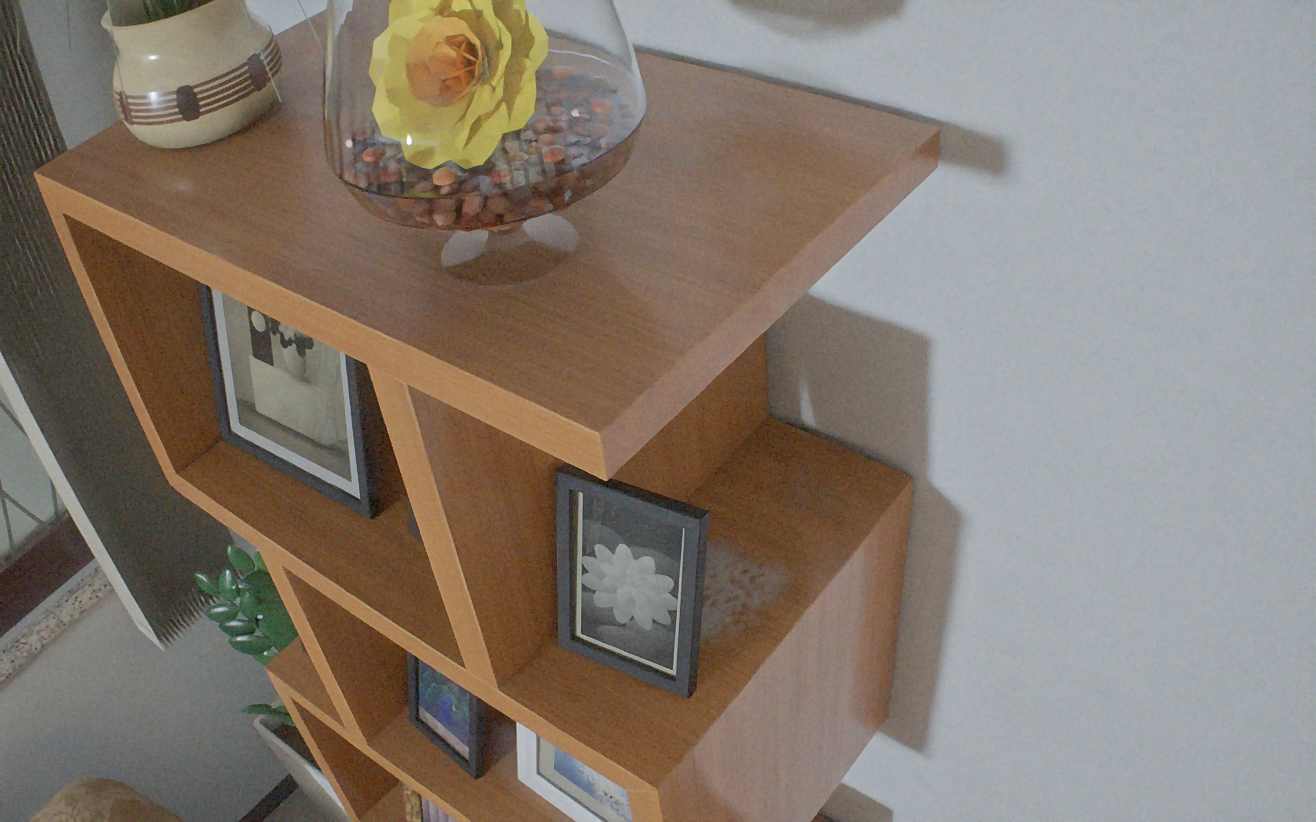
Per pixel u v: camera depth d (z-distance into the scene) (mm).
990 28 826
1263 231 780
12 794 2046
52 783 2130
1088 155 840
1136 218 845
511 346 726
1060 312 945
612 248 798
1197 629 1050
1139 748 1204
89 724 2173
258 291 829
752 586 1074
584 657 1029
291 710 1591
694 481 1162
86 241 1051
